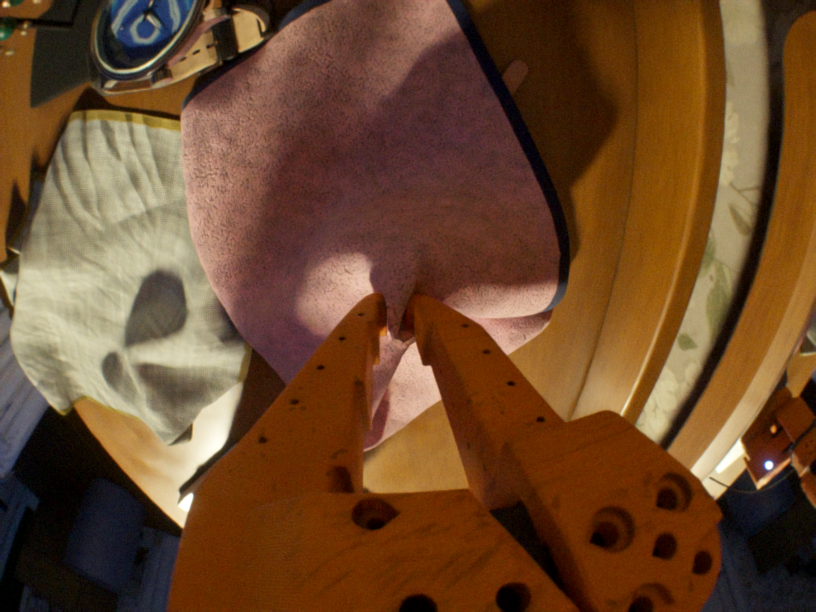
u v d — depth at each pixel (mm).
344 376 64
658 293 134
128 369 150
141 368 140
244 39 92
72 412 1130
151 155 110
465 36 103
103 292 136
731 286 148
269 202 115
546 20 101
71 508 1416
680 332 200
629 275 155
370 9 93
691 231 109
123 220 121
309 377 63
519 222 114
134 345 134
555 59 111
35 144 87
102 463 1358
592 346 195
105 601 1050
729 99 112
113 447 205
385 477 240
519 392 59
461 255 94
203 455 212
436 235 94
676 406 203
